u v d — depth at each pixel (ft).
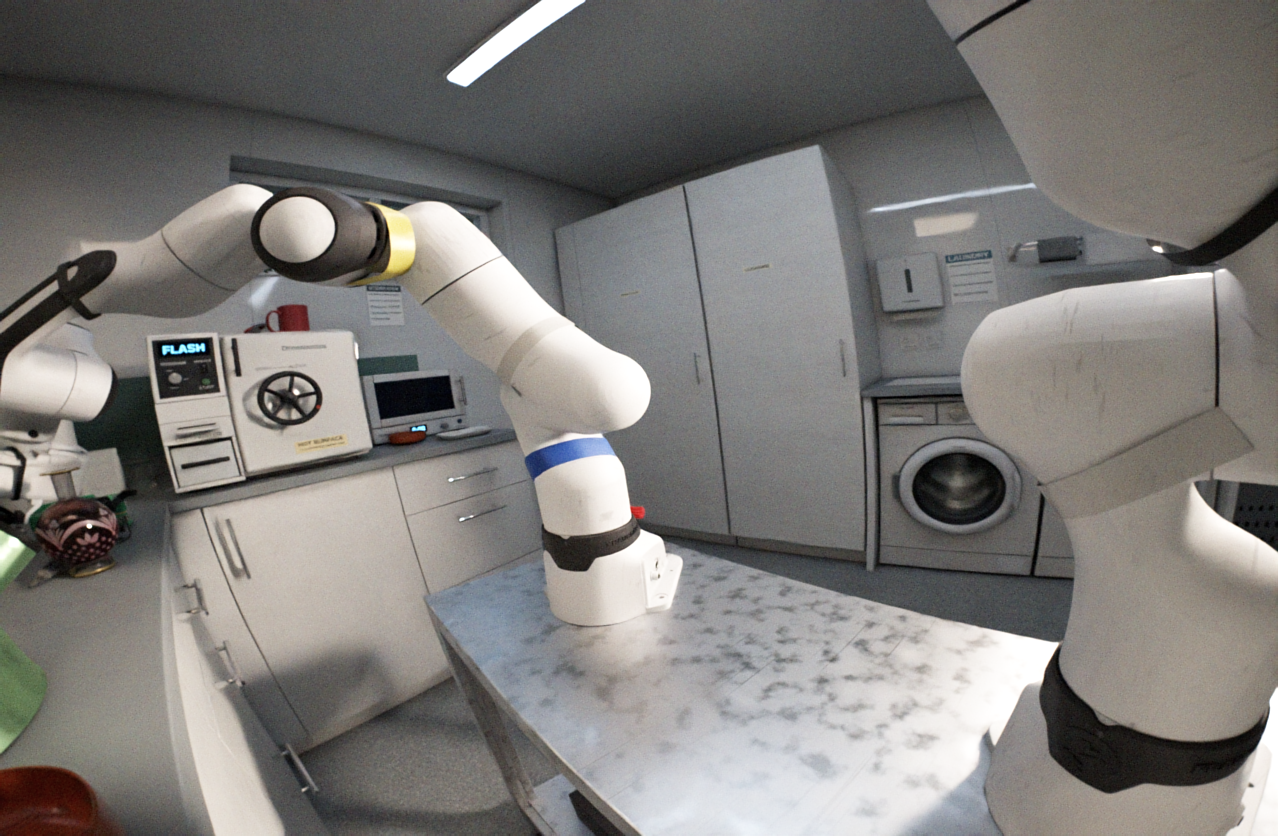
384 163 5.416
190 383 2.448
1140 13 0.179
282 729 2.552
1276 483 0.331
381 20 3.132
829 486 5.810
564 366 1.445
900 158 6.029
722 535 7.202
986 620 3.918
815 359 5.653
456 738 3.126
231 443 2.675
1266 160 0.187
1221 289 0.356
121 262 0.972
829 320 5.453
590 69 4.591
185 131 3.406
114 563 1.197
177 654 1.088
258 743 1.692
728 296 6.210
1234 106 0.179
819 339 5.575
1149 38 0.188
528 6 3.297
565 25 3.712
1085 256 4.375
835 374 5.532
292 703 2.674
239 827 0.599
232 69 3.166
